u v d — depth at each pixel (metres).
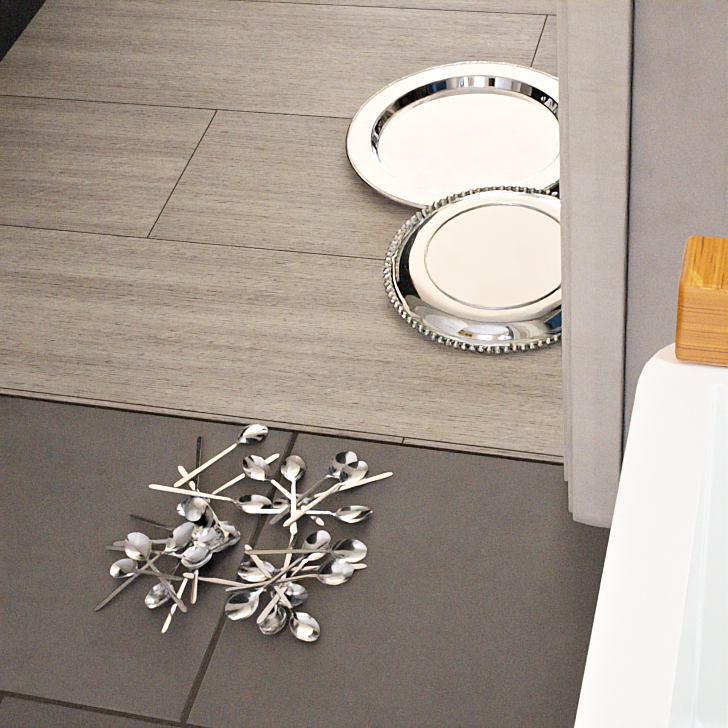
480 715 1.464
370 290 1.928
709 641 0.665
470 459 1.703
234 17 2.443
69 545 1.676
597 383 1.461
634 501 0.521
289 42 2.371
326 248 1.998
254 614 1.580
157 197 2.119
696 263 0.543
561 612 1.540
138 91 2.318
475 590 1.571
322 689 1.505
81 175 2.176
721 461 0.585
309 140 2.177
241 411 1.797
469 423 1.743
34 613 1.613
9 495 1.740
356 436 1.747
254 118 2.232
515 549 1.604
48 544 1.680
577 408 1.497
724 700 0.693
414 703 1.481
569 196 1.325
